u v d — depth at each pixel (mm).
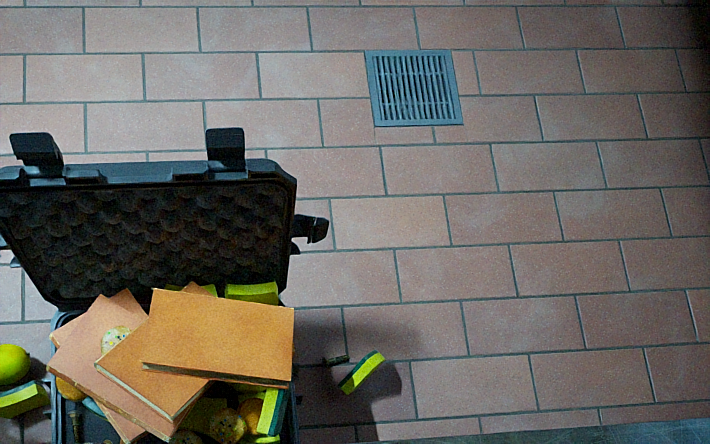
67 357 972
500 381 1266
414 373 1255
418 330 1277
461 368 1265
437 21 1459
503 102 1422
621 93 1458
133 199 840
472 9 1475
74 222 862
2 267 1235
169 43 1386
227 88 1371
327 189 1334
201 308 966
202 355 923
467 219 1345
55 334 1001
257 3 1429
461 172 1371
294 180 828
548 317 1308
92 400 1037
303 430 1210
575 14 1498
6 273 1233
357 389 1237
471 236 1336
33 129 1310
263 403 1032
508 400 1258
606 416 1267
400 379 1249
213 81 1372
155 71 1366
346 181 1342
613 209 1381
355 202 1332
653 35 1502
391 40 1437
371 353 1157
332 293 1280
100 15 1387
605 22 1500
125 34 1381
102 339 964
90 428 1054
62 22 1376
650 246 1367
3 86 1327
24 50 1352
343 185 1339
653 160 1420
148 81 1359
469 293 1305
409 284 1299
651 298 1338
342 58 1415
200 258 1012
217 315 965
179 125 1341
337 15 1440
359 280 1292
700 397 1294
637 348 1308
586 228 1364
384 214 1332
